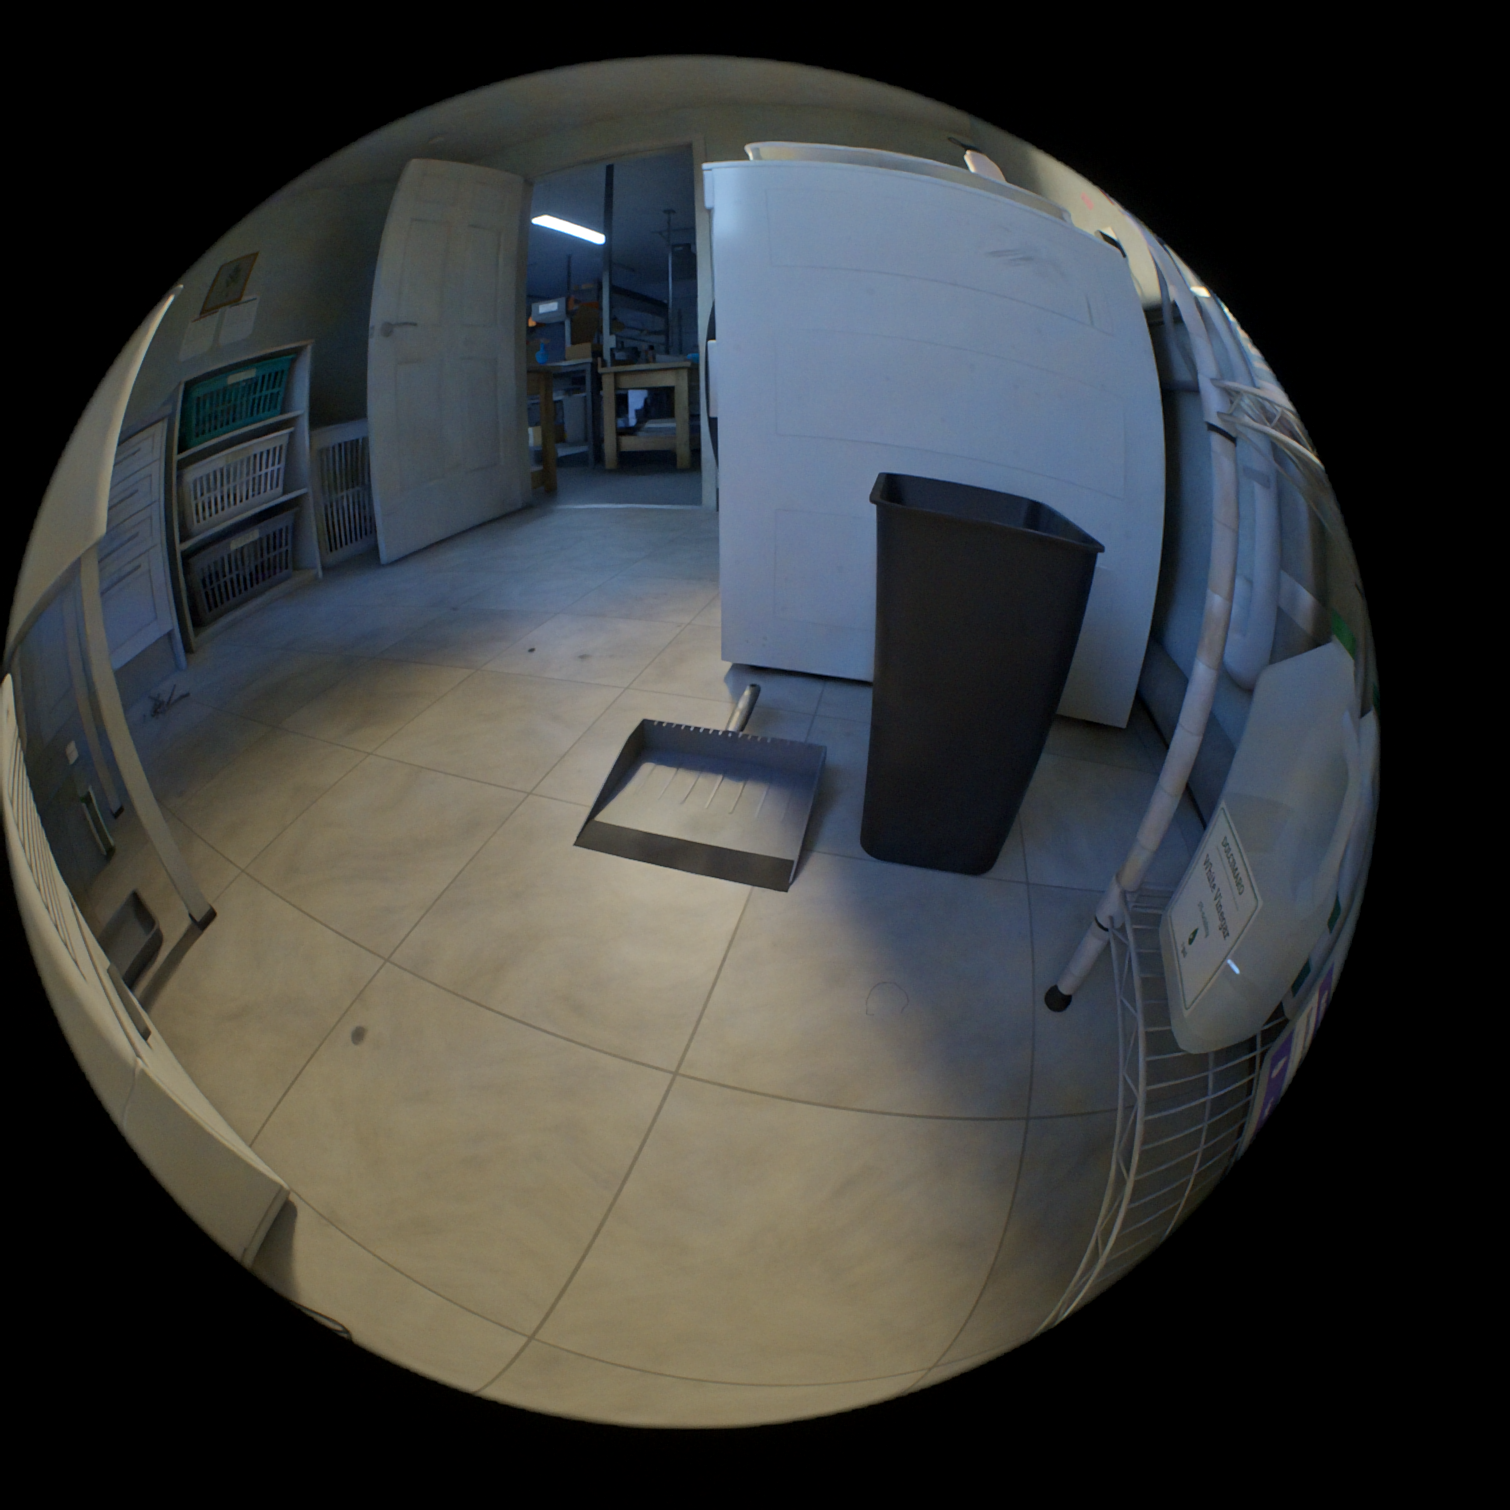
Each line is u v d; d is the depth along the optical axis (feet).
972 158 1.233
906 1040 1.467
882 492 1.742
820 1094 1.348
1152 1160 0.776
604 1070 1.436
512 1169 1.138
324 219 3.773
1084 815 2.248
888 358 2.271
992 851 1.932
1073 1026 1.377
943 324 2.063
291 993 1.522
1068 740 2.781
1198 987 0.723
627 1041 1.522
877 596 1.662
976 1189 0.988
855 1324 0.666
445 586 5.293
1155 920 1.656
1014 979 1.590
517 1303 0.743
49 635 1.897
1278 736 0.591
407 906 1.937
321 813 2.378
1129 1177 0.505
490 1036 1.509
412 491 6.341
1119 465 2.062
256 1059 1.243
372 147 1.903
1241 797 0.737
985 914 1.848
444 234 4.706
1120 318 1.528
